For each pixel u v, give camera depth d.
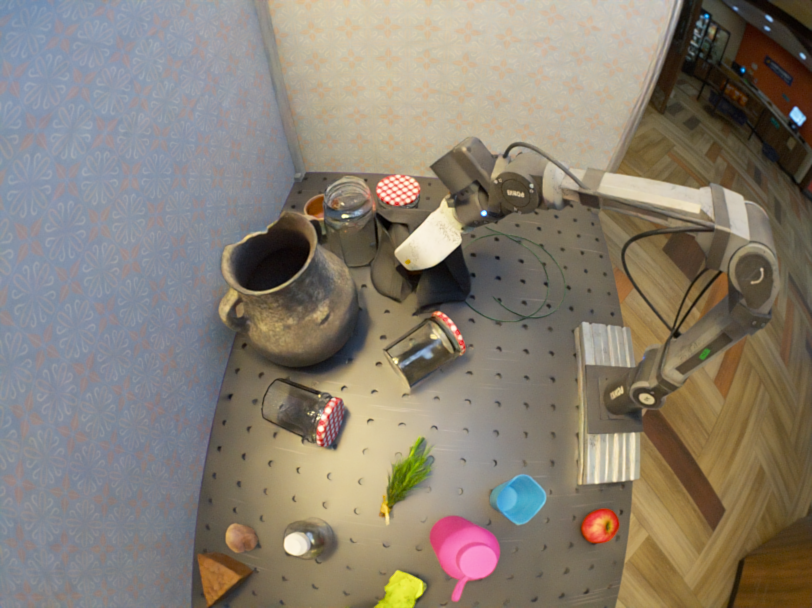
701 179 2.174
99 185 0.259
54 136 0.168
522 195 0.352
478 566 0.290
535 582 0.436
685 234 1.820
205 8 0.306
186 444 0.481
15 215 0.147
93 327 0.284
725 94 2.725
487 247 0.745
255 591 0.437
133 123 0.281
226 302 0.450
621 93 0.513
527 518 0.417
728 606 0.636
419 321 0.666
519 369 0.619
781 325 1.473
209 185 0.489
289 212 0.475
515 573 0.448
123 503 0.305
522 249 0.744
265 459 0.547
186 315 0.482
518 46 0.491
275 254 0.601
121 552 0.270
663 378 0.363
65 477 0.212
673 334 0.408
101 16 0.143
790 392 1.221
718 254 0.206
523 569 0.451
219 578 0.386
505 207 0.397
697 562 0.890
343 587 0.444
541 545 0.469
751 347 1.413
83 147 0.216
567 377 0.609
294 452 0.555
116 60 0.206
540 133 0.668
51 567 0.134
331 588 0.442
